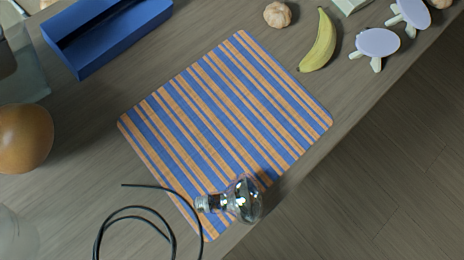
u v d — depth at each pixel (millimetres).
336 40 900
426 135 1757
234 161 735
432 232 1536
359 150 1697
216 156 738
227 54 856
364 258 1470
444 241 1520
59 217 662
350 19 935
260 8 931
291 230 1506
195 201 673
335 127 788
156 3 854
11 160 611
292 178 728
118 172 710
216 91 808
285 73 843
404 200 1596
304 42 890
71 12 824
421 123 1786
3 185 681
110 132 747
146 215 675
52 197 678
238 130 768
